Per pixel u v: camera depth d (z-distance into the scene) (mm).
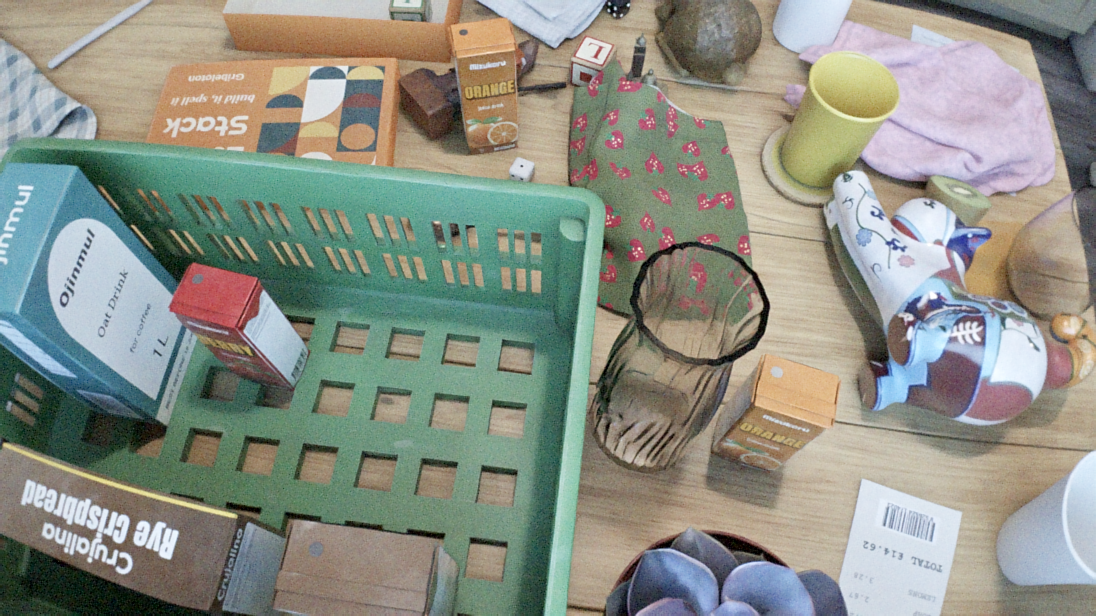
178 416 518
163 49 698
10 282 348
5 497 369
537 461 507
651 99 603
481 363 539
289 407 535
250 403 524
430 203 440
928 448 526
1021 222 617
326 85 645
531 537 484
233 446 509
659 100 609
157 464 502
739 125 659
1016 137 602
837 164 587
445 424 530
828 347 561
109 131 651
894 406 540
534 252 597
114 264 431
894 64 674
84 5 736
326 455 519
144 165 440
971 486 512
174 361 516
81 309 401
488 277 520
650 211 580
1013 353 452
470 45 539
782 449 461
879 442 528
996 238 609
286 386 516
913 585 480
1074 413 536
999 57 692
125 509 372
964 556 489
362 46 679
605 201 581
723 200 618
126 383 457
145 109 663
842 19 669
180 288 433
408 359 553
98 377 425
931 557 488
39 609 419
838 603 357
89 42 703
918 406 518
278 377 498
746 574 355
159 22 716
